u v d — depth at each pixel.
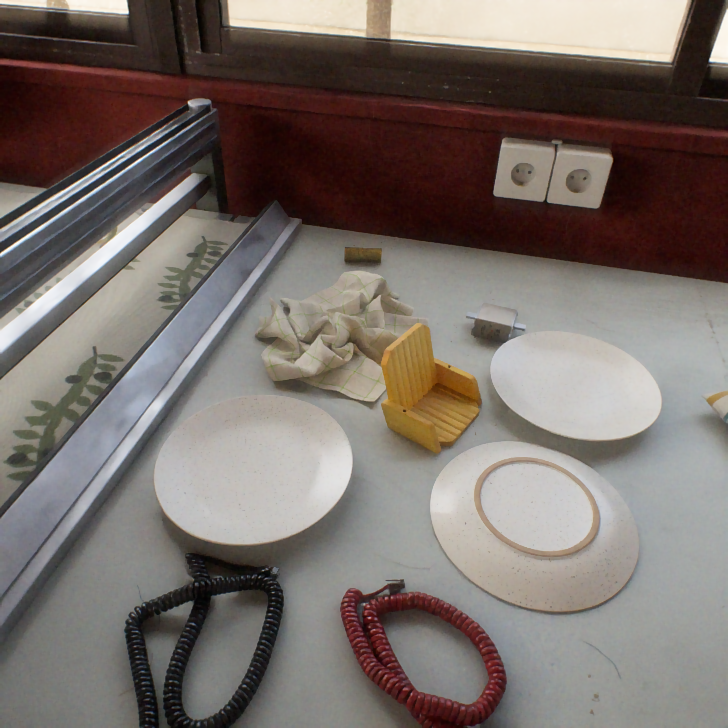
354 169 1.083
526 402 0.717
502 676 0.467
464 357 0.797
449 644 0.499
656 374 0.780
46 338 0.802
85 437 0.606
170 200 0.979
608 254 1.066
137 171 0.842
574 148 0.956
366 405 0.720
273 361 0.740
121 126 1.142
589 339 0.801
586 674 0.484
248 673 0.465
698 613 0.527
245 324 0.841
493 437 0.685
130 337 0.809
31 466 0.631
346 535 0.578
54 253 0.709
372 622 0.499
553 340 0.803
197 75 1.086
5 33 1.180
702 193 0.968
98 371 0.753
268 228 0.985
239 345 0.804
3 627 0.487
